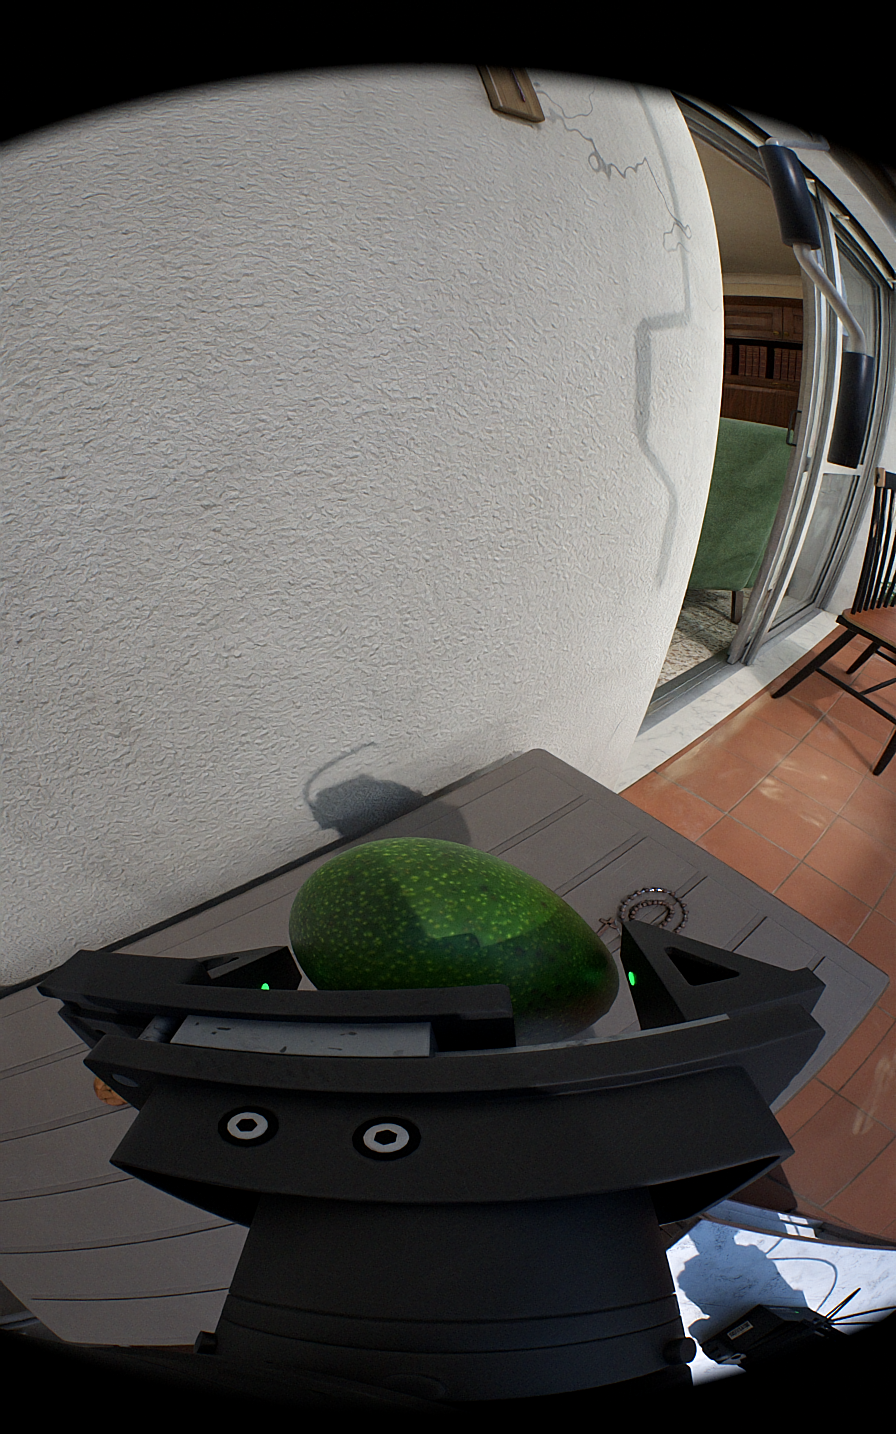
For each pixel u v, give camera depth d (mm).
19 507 180
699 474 468
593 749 849
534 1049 57
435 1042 62
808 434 819
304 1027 62
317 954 99
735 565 1568
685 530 536
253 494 253
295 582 316
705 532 1444
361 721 456
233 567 283
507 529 384
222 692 346
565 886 434
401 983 88
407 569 361
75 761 307
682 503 492
